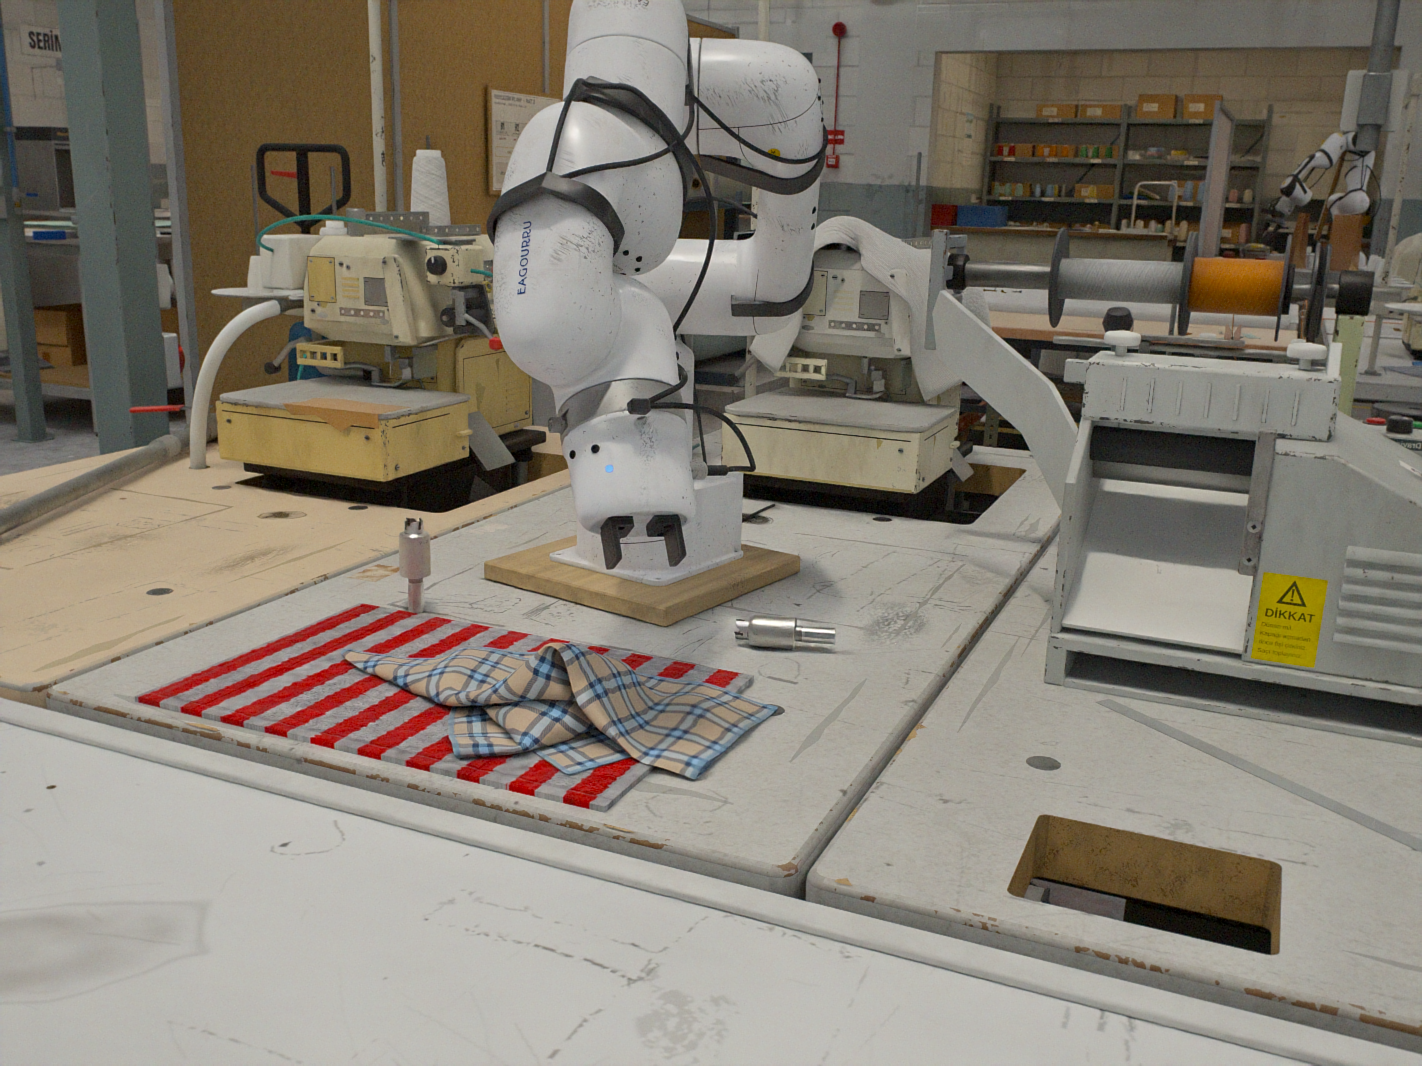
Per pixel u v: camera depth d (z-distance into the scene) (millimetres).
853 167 9353
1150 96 11094
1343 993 583
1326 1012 576
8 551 1199
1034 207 11974
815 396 1559
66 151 8698
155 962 601
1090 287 1172
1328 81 10790
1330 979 593
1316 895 666
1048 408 1081
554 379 754
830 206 9490
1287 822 744
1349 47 8018
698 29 7439
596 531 768
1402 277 4478
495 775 765
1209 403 908
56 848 699
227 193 4336
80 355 6276
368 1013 569
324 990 584
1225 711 898
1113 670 978
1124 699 921
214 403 4408
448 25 5311
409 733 819
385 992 584
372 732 819
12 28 8265
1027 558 1277
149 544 1235
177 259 4192
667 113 812
